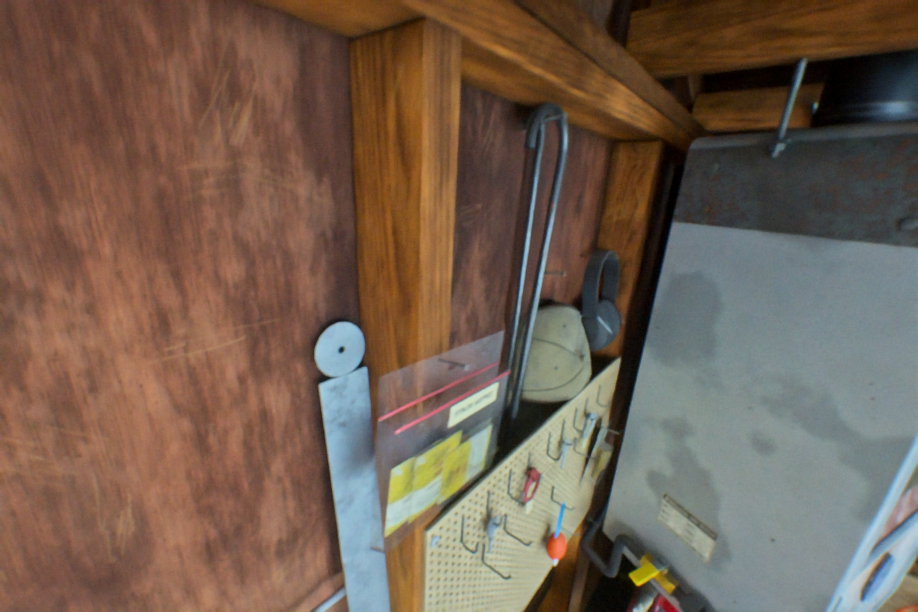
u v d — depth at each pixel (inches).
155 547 10.83
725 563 25.75
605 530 35.74
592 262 27.71
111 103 8.00
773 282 21.70
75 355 8.53
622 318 30.58
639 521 32.01
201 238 9.85
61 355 8.35
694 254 25.64
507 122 18.58
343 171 12.48
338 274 13.29
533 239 23.43
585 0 21.34
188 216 9.52
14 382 7.90
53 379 8.35
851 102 23.49
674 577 29.46
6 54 6.84
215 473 11.65
